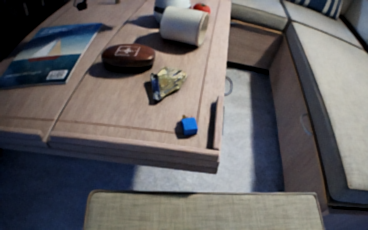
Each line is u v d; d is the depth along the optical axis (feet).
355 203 2.021
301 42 2.852
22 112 0.977
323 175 2.108
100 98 1.171
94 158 1.120
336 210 2.008
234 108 3.812
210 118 1.301
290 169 2.909
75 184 2.480
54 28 1.385
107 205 1.064
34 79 1.085
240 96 4.008
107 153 1.080
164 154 1.111
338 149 1.899
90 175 2.596
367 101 2.465
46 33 1.332
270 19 3.286
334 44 3.183
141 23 1.675
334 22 4.015
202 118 1.286
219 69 1.560
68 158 2.603
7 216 1.979
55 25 1.438
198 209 1.190
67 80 1.162
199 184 2.963
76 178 2.519
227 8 2.237
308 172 2.443
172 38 1.523
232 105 3.836
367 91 2.631
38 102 1.039
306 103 2.599
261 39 3.696
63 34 1.365
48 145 0.995
